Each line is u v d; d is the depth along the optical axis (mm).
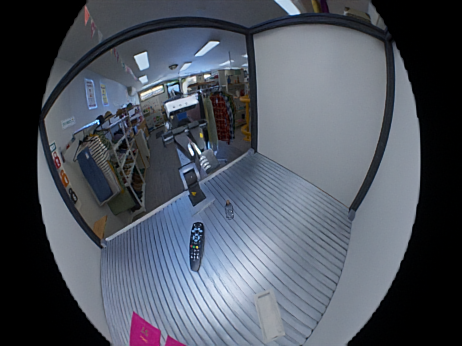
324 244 303
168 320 154
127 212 1338
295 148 622
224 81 3450
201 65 4680
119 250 320
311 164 554
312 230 374
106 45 122
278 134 699
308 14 200
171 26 287
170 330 119
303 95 464
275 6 748
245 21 1276
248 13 1024
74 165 323
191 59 3239
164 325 131
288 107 569
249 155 908
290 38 367
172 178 2220
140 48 1131
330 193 473
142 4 320
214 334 138
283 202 534
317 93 394
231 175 751
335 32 165
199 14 938
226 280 302
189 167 551
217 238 441
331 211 403
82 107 452
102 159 608
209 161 280
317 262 262
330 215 389
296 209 482
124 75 1727
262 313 187
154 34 987
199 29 1385
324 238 322
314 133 485
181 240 434
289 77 486
